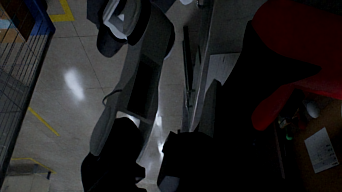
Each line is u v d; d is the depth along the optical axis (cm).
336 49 11.8
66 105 216.7
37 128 255.2
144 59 64.2
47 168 389.9
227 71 57.9
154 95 63.4
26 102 93.7
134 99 63.3
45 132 265.4
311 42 11.7
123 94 56.3
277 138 15.5
